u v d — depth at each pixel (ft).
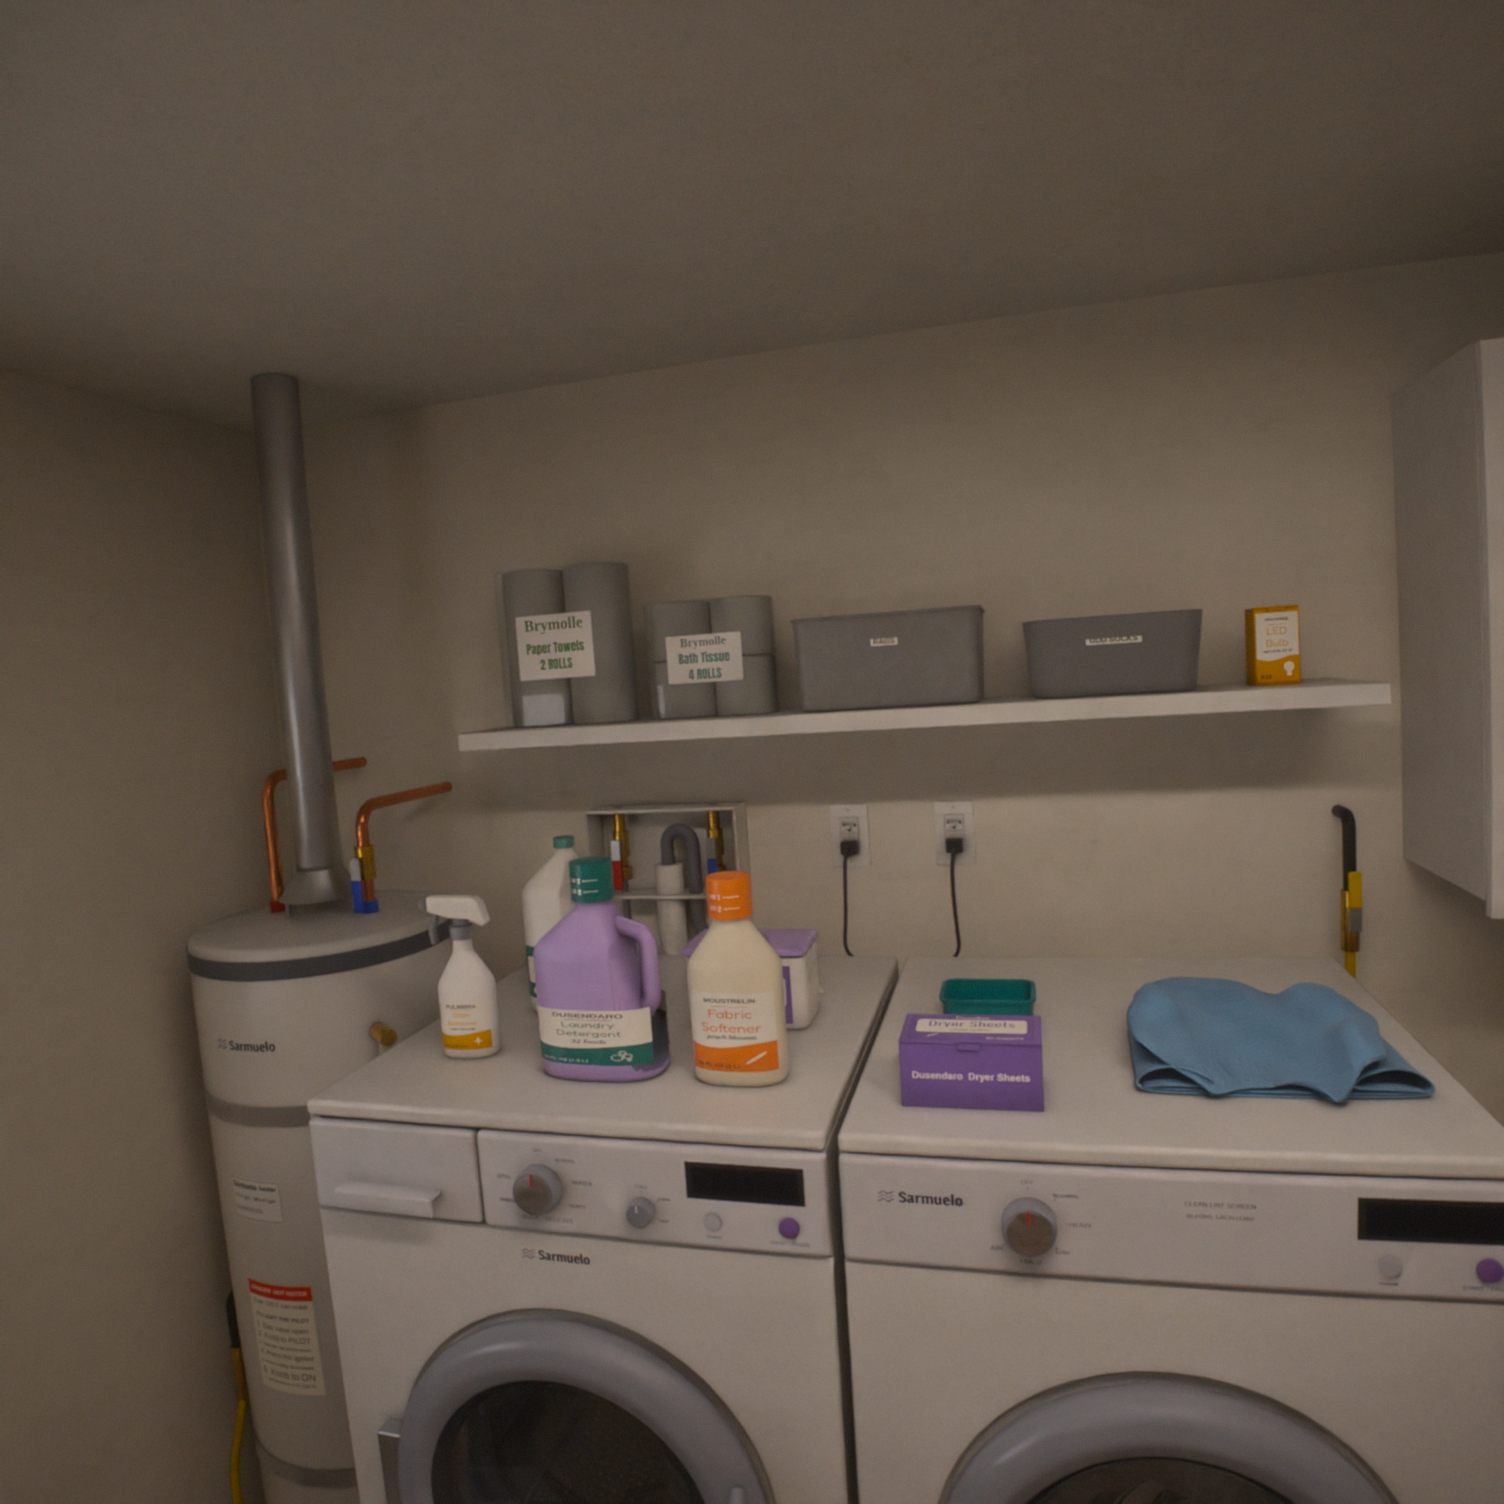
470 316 5.021
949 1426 3.587
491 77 3.026
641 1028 4.164
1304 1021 3.972
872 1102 3.835
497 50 2.894
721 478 6.075
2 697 5.099
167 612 6.171
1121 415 5.456
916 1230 3.532
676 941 6.201
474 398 6.454
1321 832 5.380
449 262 4.357
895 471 5.802
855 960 5.717
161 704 6.098
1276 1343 3.260
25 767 5.208
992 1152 3.449
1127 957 5.400
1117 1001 4.736
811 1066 4.229
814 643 5.205
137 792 5.897
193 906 6.265
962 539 5.739
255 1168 5.354
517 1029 4.931
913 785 5.940
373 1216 4.170
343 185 3.607
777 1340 3.735
